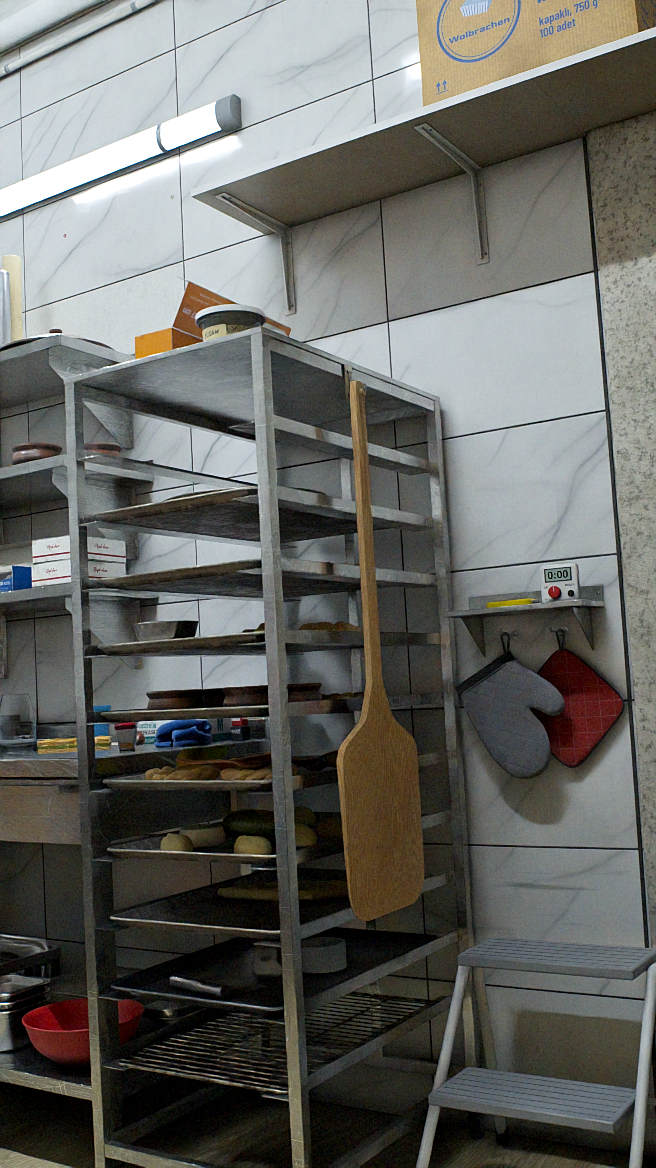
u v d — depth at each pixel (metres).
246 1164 2.343
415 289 2.637
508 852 2.453
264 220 2.763
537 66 2.174
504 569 2.488
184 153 3.039
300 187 2.609
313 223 2.801
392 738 2.196
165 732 2.592
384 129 2.353
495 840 2.471
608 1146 2.304
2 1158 2.429
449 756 2.490
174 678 2.977
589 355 2.403
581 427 2.406
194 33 3.039
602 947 2.223
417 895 2.220
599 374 2.389
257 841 2.066
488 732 2.420
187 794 2.604
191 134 2.979
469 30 2.258
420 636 2.441
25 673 3.278
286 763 1.941
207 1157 2.389
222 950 2.425
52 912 3.182
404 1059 2.520
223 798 2.712
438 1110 2.140
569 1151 2.316
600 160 2.397
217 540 2.551
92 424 3.176
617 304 2.365
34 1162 2.401
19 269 3.244
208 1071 2.863
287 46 2.869
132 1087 2.310
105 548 2.882
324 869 2.595
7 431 3.364
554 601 2.322
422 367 2.619
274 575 1.963
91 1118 2.647
